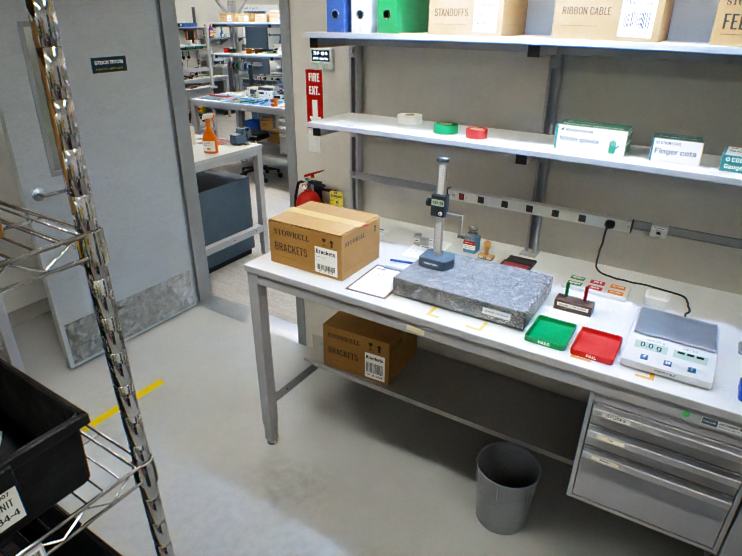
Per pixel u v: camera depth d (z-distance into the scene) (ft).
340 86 8.130
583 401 7.853
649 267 6.687
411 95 7.570
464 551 6.537
